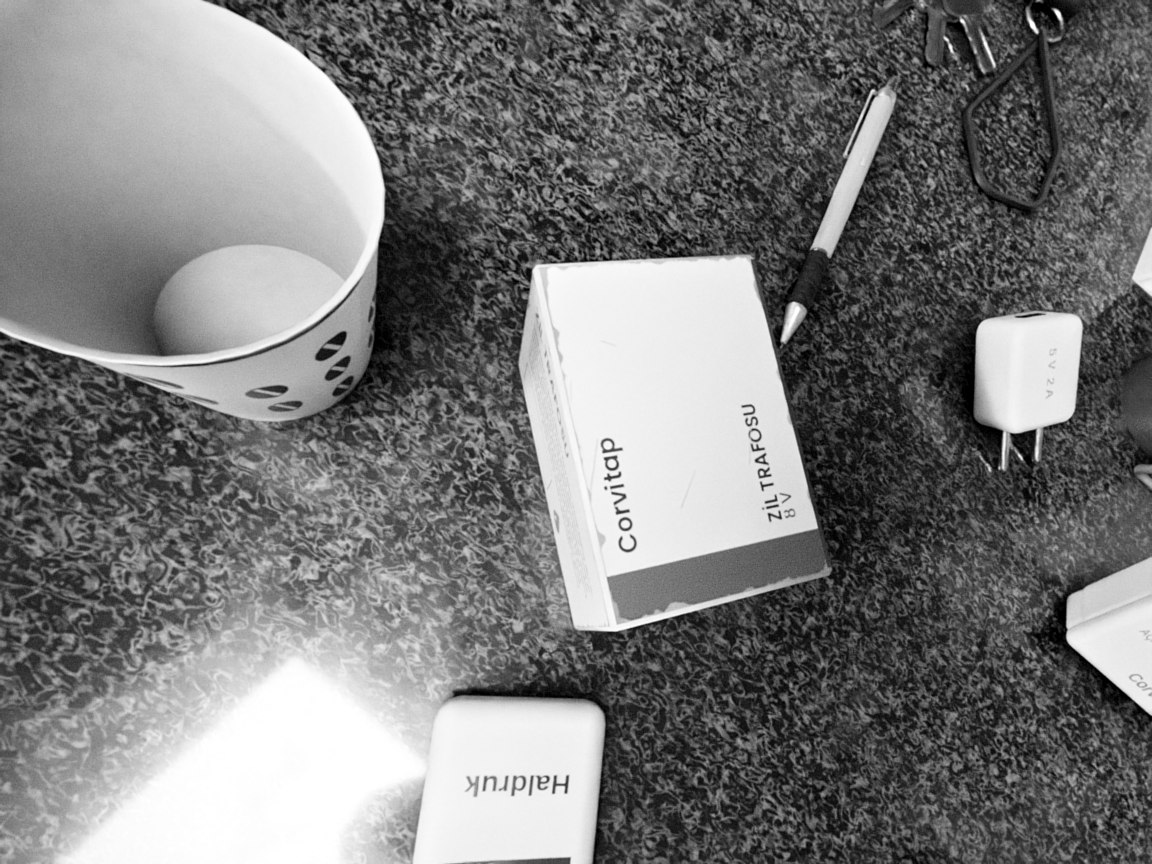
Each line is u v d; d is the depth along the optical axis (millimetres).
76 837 166
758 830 224
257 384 151
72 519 176
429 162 224
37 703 167
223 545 186
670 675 223
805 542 175
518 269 228
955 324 293
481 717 184
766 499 173
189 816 174
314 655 189
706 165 262
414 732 194
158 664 176
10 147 138
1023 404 263
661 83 261
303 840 181
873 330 276
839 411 264
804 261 270
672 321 173
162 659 177
